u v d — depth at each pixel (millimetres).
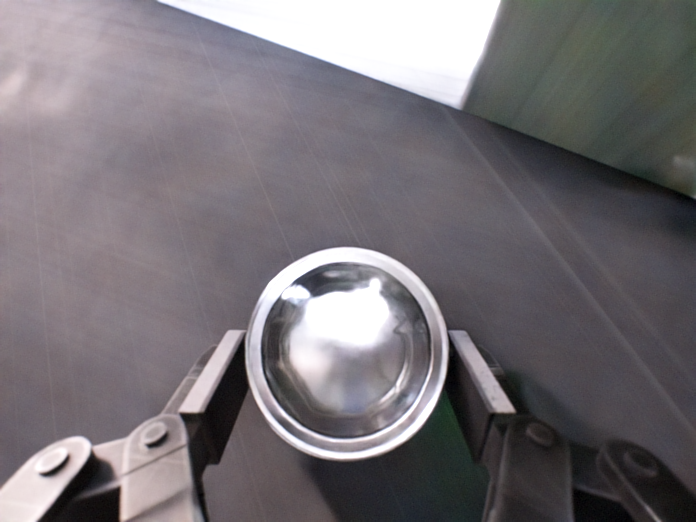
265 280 133
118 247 142
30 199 154
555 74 125
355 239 138
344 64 179
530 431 66
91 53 192
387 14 201
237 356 96
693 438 105
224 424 86
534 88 134
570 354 117
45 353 126
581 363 116
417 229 139
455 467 106
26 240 145
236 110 169
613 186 142
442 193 145
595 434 107
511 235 136
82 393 119
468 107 159
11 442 114
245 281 133
